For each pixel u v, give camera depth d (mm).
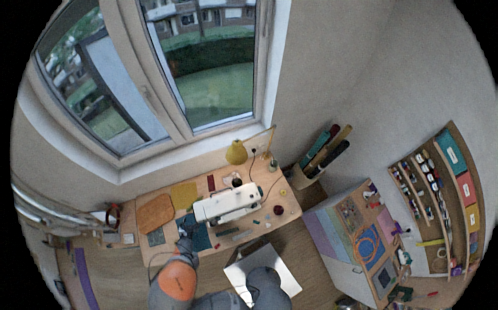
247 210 827
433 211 361
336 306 813
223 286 1058
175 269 245
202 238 772
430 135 381
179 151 829
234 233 811
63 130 227
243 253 1297
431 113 342
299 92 701
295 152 1538
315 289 1039
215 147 860
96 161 488
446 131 246
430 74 262
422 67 292
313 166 1342
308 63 539
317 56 514
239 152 608
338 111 1092
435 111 312
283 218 882
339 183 1366
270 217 883
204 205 628
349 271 736
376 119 752
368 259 581
